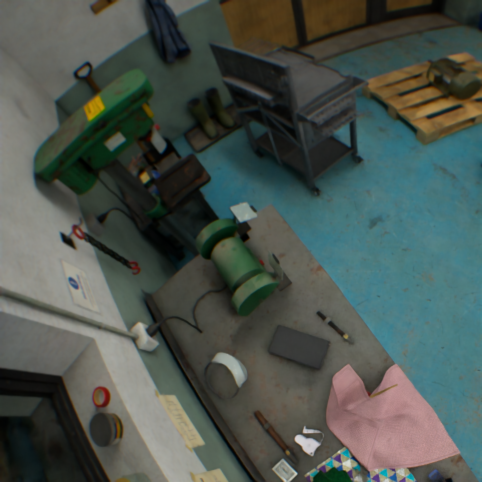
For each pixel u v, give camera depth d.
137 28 1.065
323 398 1.403
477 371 2.290
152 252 1.933
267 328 1.411
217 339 1.410
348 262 2.312
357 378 1.398
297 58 1.497
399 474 1.389
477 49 2.405
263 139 2.207
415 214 2.325
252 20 1.767
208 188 2.334
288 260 1.421
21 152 0.671
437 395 2.285
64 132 0.703
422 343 2.295
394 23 2.419
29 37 0.521
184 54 1.499
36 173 0.702
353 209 2.325
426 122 2.208
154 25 1.063
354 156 2.266
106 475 0.820
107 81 1.330
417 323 2.299
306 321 1.412
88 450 0.801
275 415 1.400
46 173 0.722
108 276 1.127
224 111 2.230
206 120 2.207
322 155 2.200
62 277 0.783
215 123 2.355
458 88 2.047
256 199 2.329
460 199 2.331
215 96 2.015
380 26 2.415
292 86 1.260
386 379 1.367
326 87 1.491
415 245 2.317
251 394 1.403
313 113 1.455
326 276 1.418
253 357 1.408
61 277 0.777
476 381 2.288
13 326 0.532
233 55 1.187
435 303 2.304
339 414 1.332
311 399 1.403
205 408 1.382
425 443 1.394
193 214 2.057
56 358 0.757
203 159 2.345
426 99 2.225
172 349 1.318
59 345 0.729
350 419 1.380
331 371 1.406
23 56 0.612
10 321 0.513
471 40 2.412
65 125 0.705
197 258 1.422
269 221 1.427
